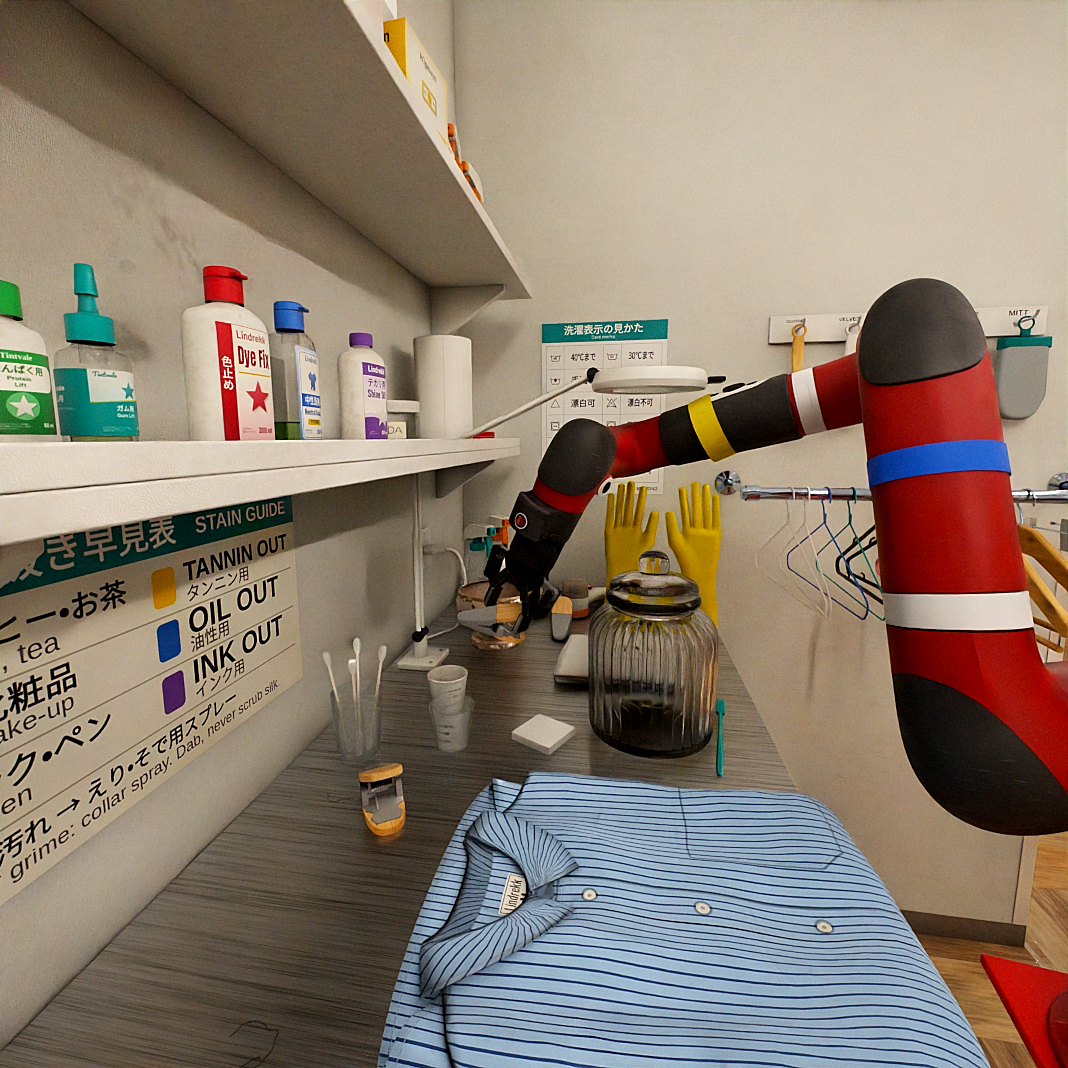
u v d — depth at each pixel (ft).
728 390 2.536
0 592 1.172
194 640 1.715
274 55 1.475
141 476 0.880
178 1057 1.150
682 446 2.615
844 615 4.267
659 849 1.630
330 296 2.491
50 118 1.264
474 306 3.739
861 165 3.844
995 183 3.724
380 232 2.747
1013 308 3.770
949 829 4.348
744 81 3.897
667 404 4.281
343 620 2.666
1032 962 4.244
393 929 1.448
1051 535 3.950
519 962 1.287
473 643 3.392
